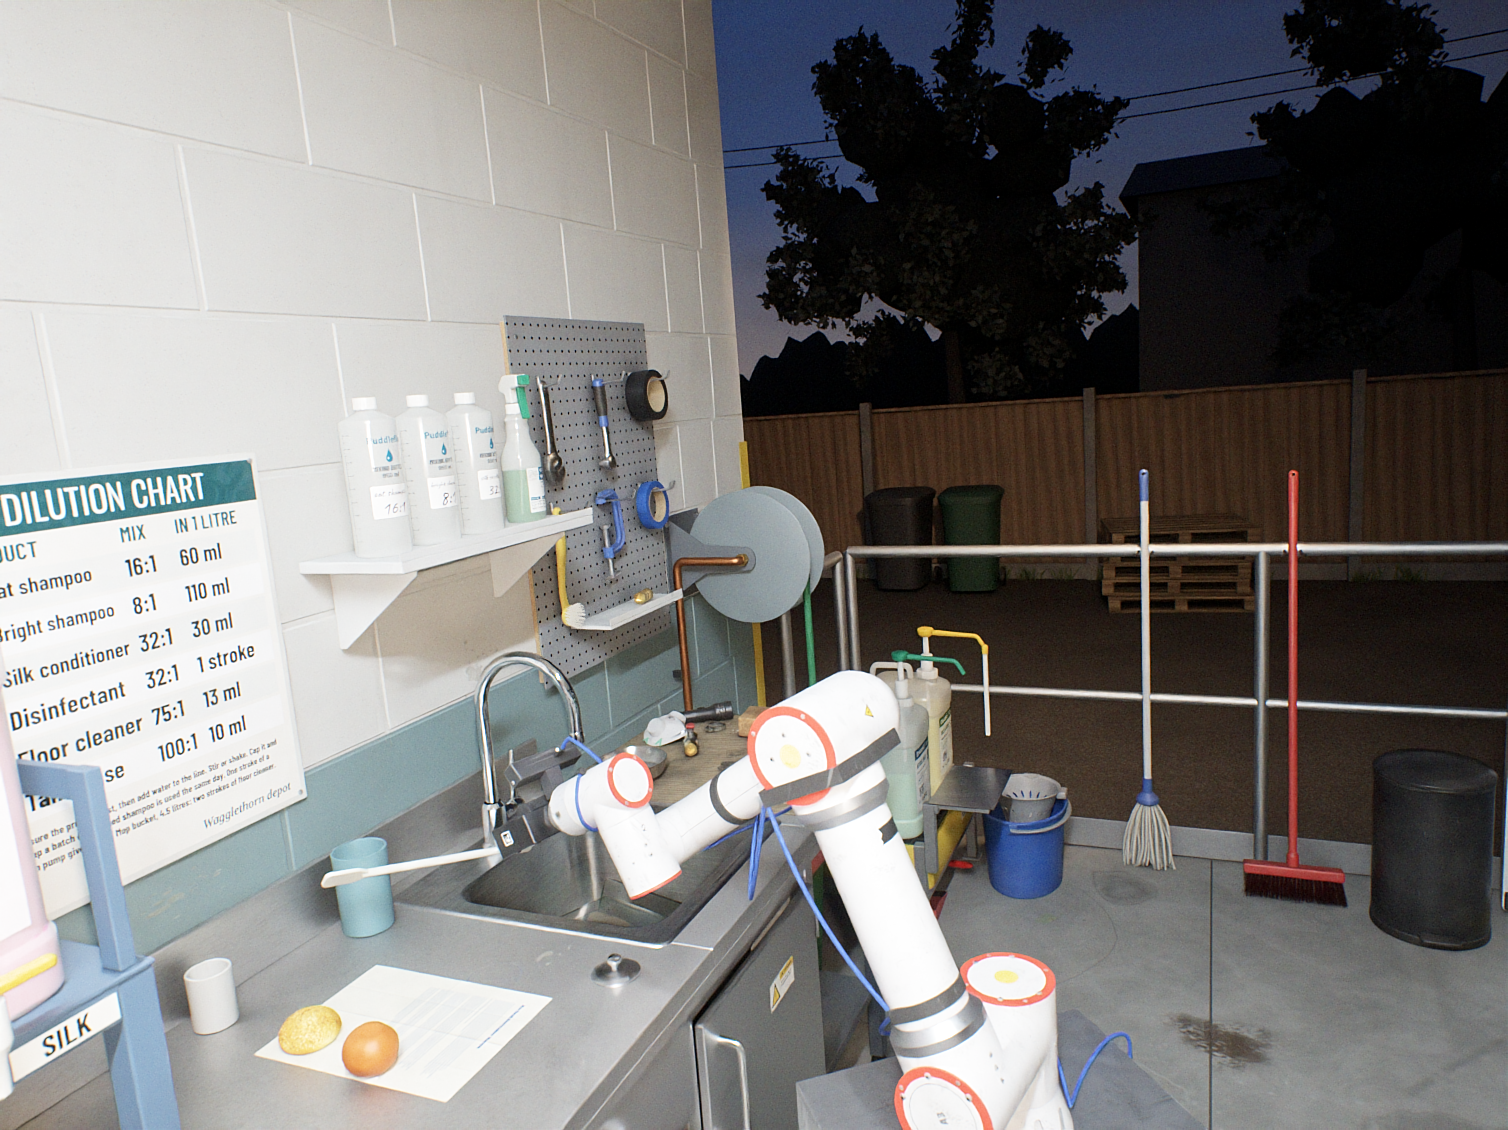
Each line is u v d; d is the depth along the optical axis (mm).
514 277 2070
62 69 1267
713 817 1480
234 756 1473
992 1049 1172
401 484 1578
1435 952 2890
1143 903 3252
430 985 1434
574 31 2266
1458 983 2746
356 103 1693
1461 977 2771
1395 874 2943
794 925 1787
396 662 1773
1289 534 3171
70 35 1276
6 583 1199
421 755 1829
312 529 1609
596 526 2299
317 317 1621
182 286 1409
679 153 2708
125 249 1337
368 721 1715
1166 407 10462
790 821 1885
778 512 2541
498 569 1993
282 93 1560
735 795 1449
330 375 1642
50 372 1254
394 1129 1153
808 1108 1417
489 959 1490
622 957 1469
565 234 2232
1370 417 9805
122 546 1323
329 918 1620
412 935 1576
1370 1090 2376
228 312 1477
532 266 2125
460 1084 1219
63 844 1258
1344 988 2756
